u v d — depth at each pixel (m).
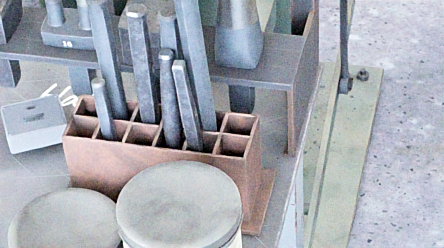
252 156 1.073
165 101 1.028
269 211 1.118
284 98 1.222
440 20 2.661
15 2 1.133
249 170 1.068
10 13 1.125
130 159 1.067
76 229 1.030
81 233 1.027
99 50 1.033
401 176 2.337
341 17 2.014
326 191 2.288
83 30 1.120
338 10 2.683
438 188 2.316
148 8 1.095
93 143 1.060
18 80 1.198
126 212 0.956
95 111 1.109
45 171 1.152
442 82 2.522
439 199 2.297
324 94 2.471
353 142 2.377
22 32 1.143
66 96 1.223
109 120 1.061
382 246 2.217
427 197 2.300
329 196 2.279
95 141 1.058
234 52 1.093
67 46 1.125
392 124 2.435
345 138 2.384
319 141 2.378
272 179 1.138
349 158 2.347
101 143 1.058
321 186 2.103
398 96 2.492
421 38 2.618
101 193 1.109
